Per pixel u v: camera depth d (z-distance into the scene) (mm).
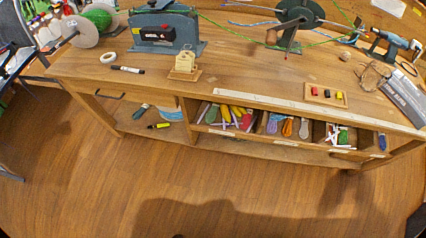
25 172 1209
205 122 997
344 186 1232
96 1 2283
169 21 588
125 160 1365
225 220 1128
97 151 1394
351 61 729
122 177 1288
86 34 647
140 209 1155
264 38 783
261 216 1140
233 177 1312
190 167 1352
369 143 804
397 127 537
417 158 1295
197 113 1026
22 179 1123
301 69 677
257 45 750
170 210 1164
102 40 794
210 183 1287
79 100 942
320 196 1202
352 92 623
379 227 938
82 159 1347
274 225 1093
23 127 1482
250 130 974
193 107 919
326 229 1031
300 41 786
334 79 656
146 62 688
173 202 1200
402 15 542
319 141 854
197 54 696
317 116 580
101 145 1425
